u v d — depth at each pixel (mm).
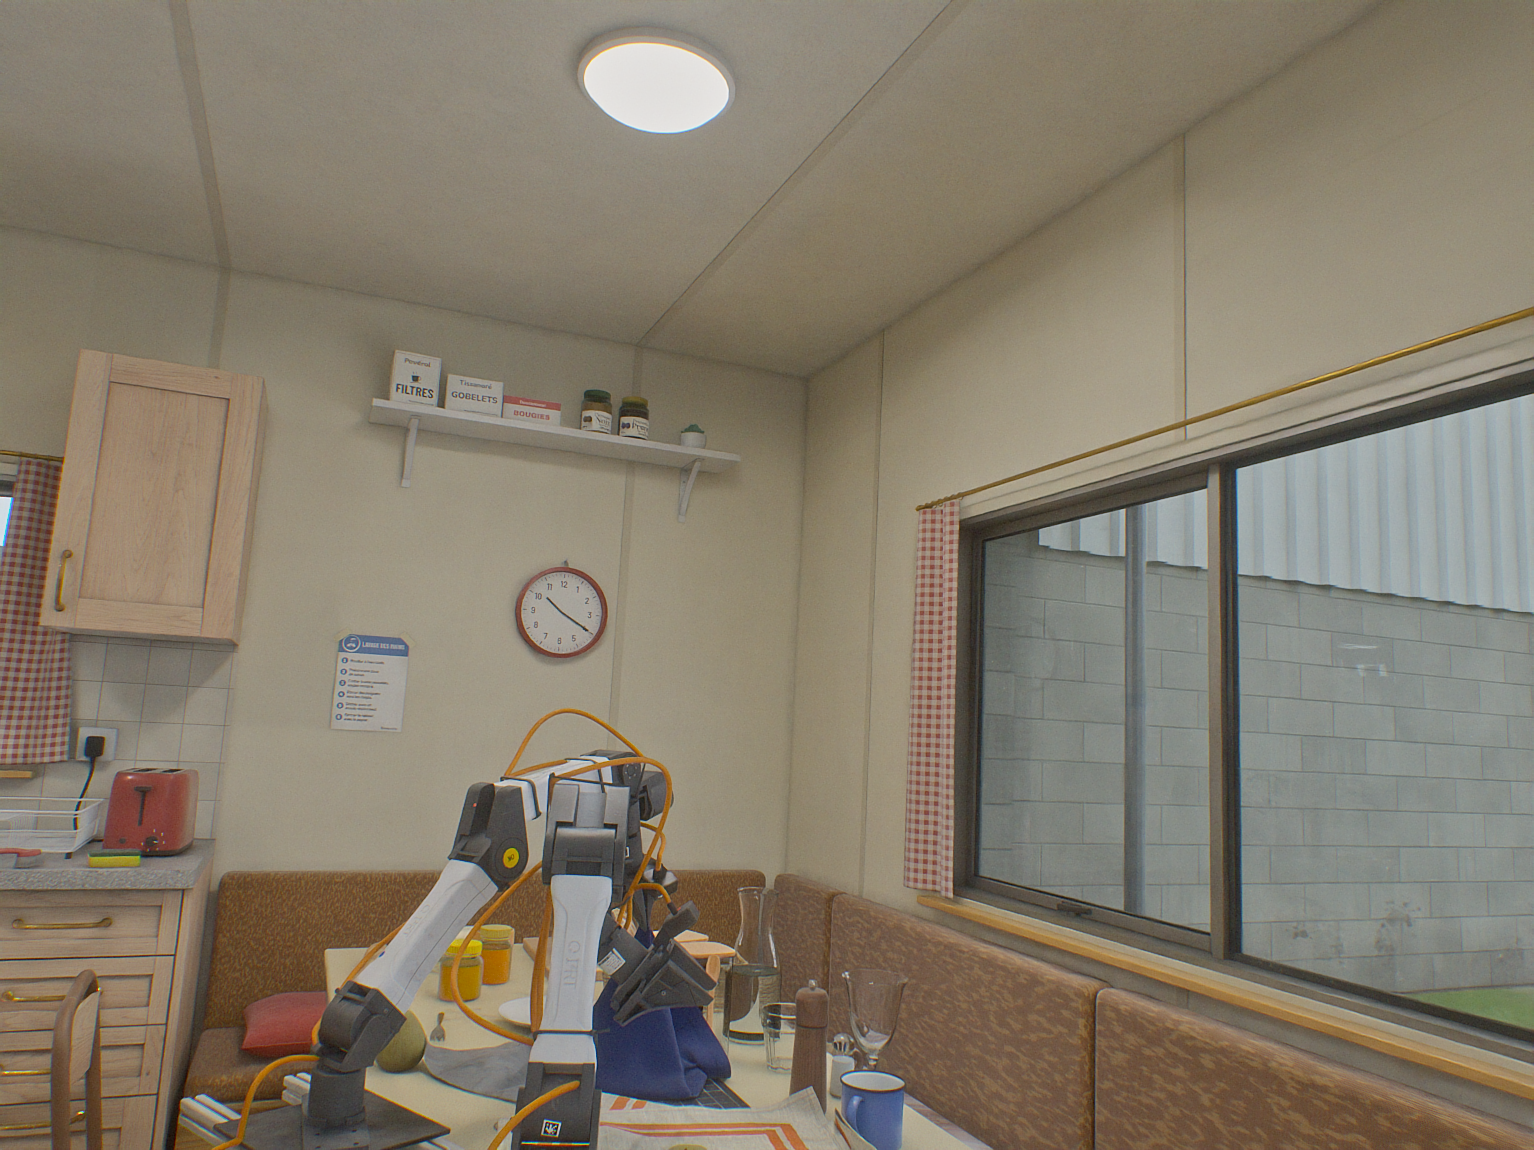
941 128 2178
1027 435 2533
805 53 1960
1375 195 1730
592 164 2389
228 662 2949
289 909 2870
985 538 2752
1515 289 1506
